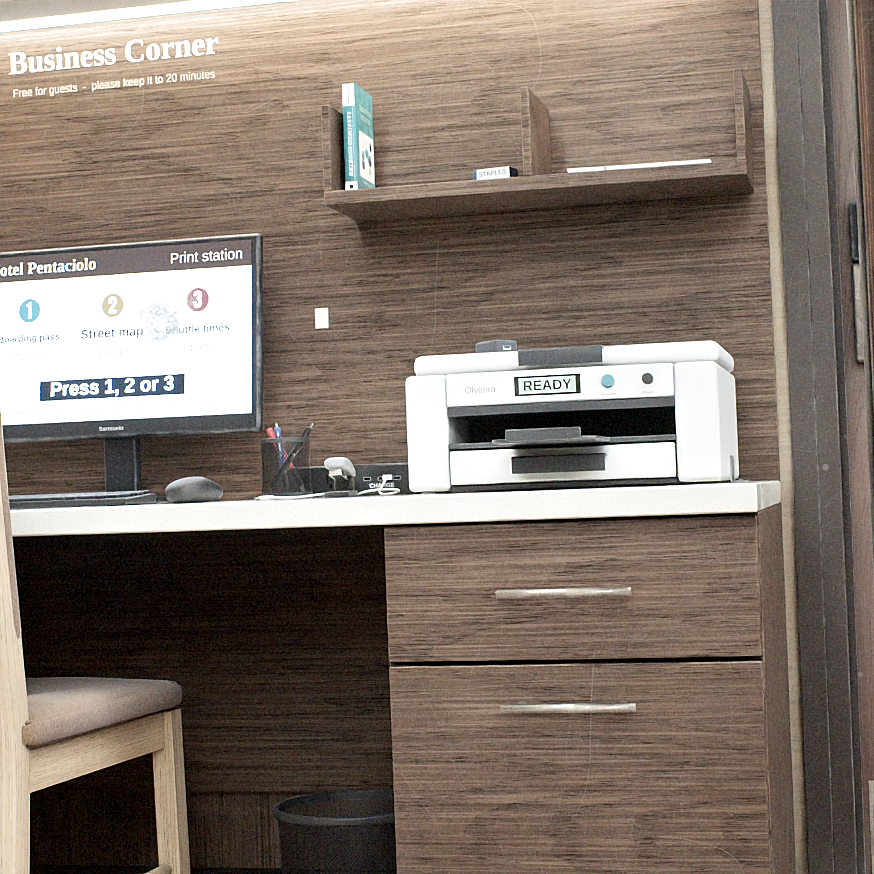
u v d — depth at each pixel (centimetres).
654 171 271.9
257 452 304.7
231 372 294.3
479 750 228.5
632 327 290.6
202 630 304.8
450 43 298.5
